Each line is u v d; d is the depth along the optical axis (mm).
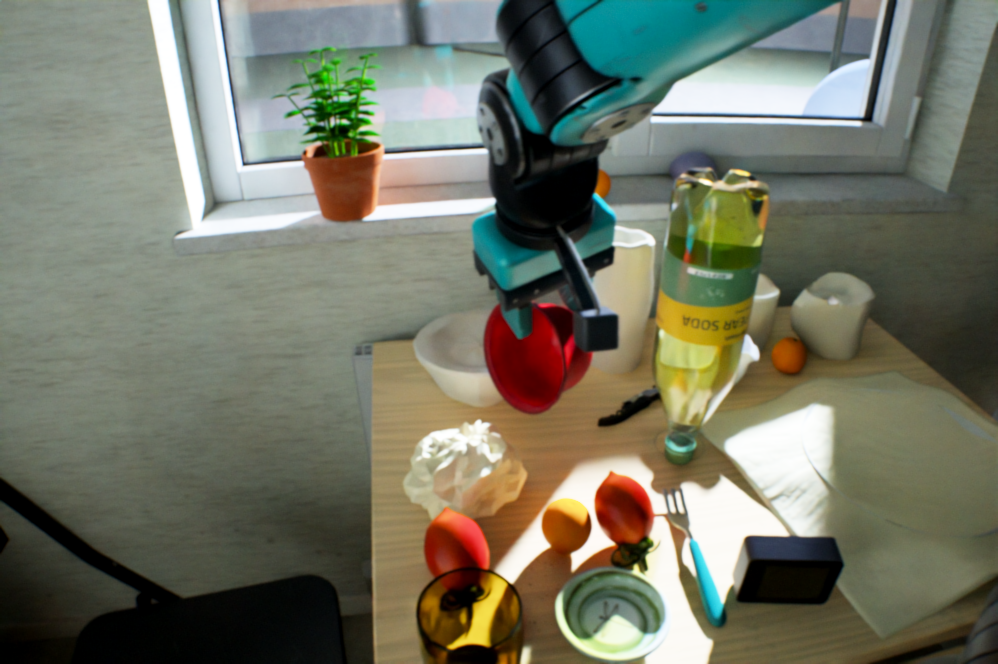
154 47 745
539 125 339
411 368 868
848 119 1116
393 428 755
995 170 1075
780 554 509
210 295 936
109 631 791
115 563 801
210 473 1105
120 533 1140
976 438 697
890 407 753
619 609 527
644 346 919
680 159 1013
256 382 1028
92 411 996
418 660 493
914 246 1130
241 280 934
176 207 858
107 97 763
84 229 844
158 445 1054
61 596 1200
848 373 857
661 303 603
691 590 553
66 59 729
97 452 1038
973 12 965
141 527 1141
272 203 972
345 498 1189
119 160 807
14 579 1155
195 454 1078
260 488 1142
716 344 582
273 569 1256
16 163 778
